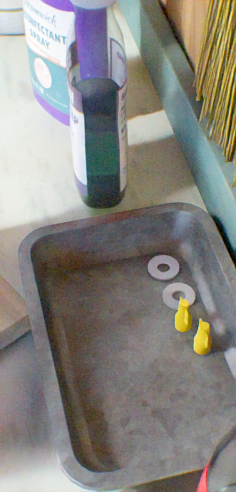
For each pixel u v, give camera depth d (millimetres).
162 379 534
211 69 488
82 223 601
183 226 614
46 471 492
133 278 598
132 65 802
